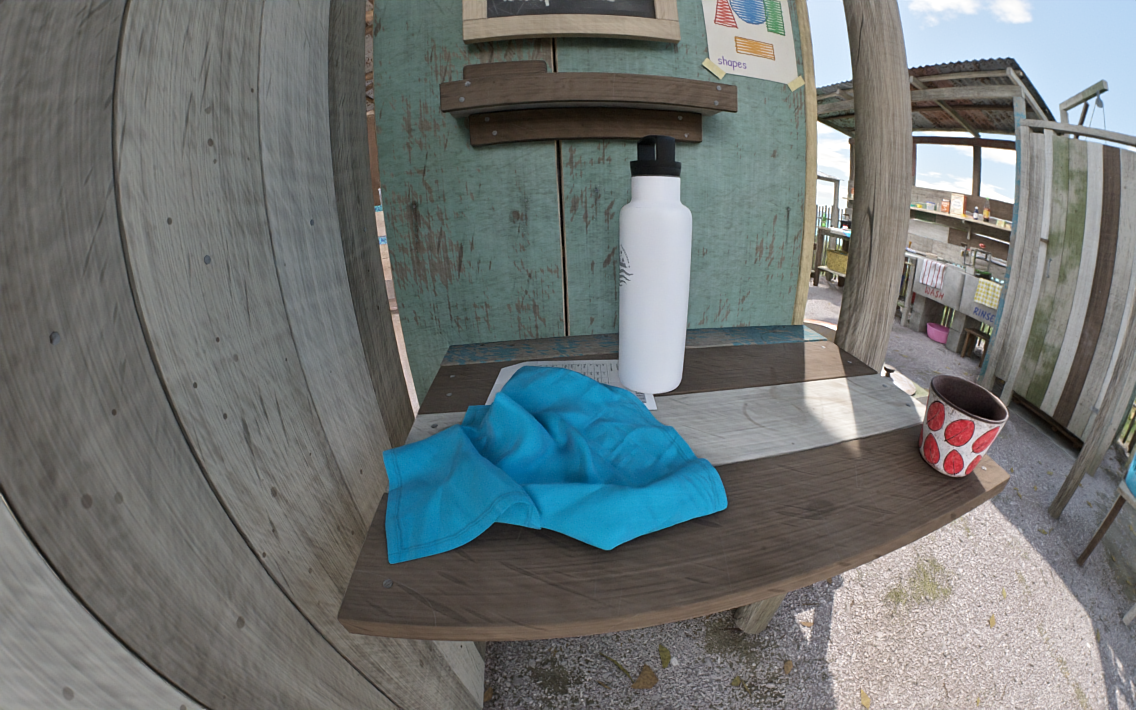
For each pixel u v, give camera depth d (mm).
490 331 577
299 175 284
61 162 51
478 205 495
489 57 402
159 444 138
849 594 892
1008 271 1516
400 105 419
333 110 324
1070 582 478
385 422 497
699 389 421
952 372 2143
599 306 574
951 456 232
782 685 697
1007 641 490
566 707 730
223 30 130
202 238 173
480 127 428
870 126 366
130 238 112
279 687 178
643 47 409
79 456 80
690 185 503
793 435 331
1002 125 1514
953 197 2399
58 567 51
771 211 525
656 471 300
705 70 425
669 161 318
